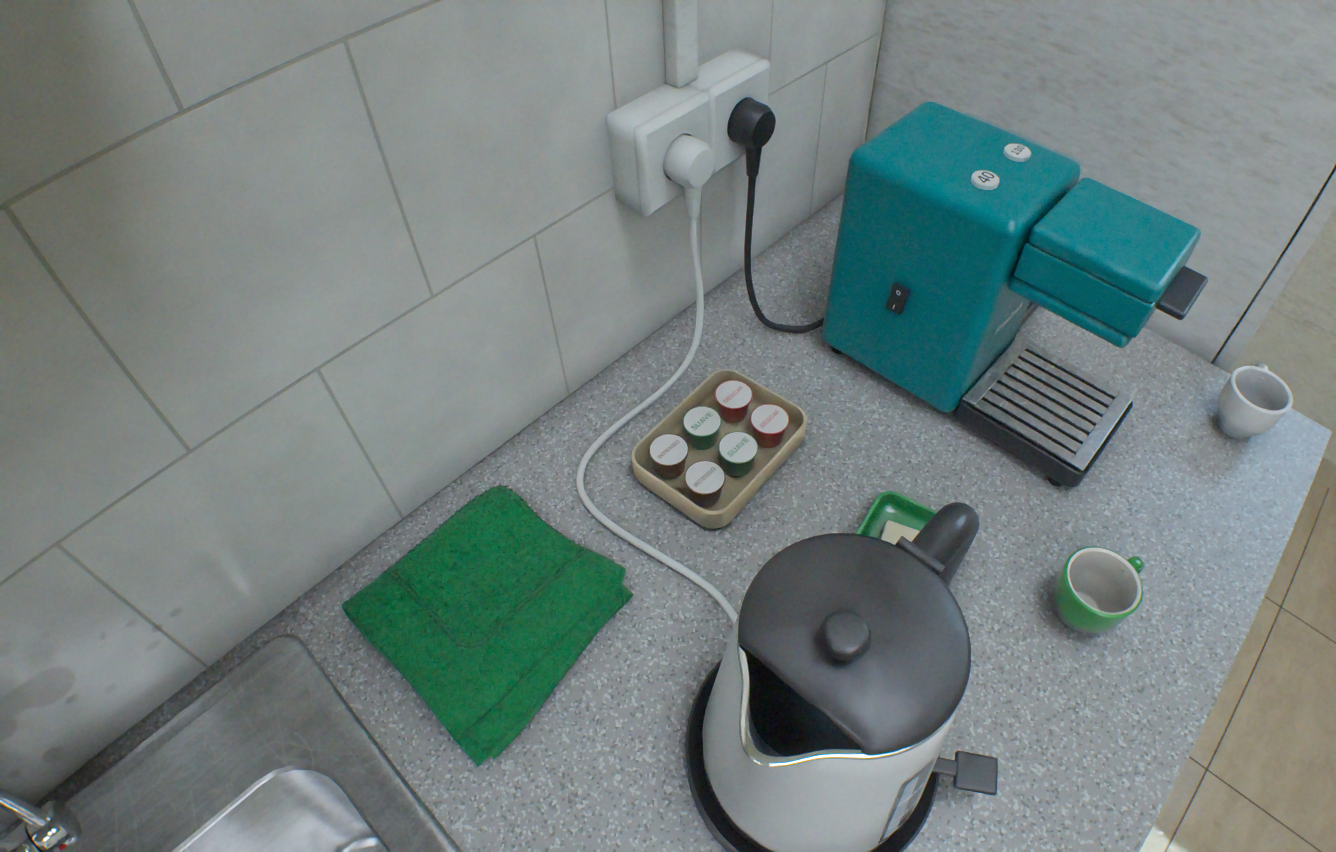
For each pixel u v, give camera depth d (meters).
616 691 0.585
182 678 0.582
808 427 0.744
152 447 0.465
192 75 0.371
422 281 0.561
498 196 0.572
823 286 0.873
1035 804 0.521
